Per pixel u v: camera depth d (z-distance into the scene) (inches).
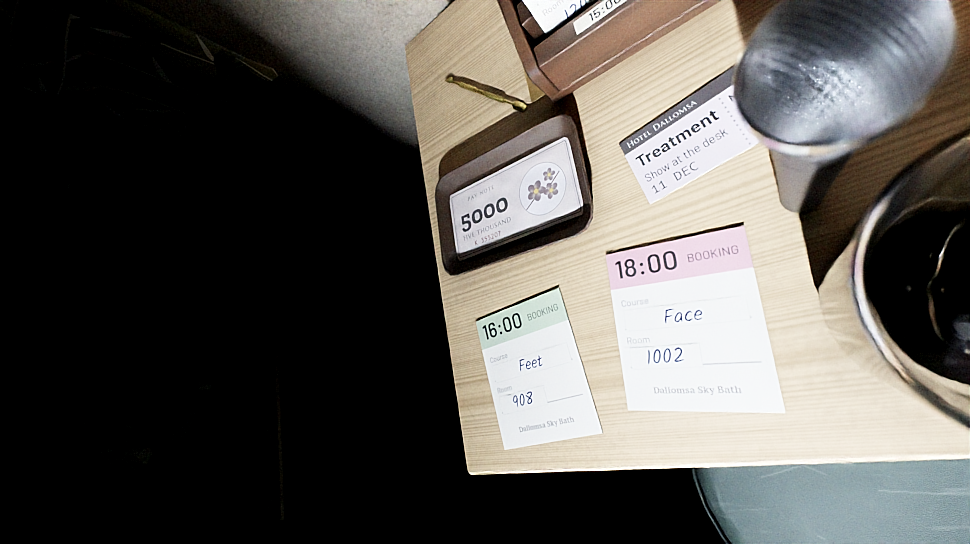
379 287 63.55
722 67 11.16
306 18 17.88
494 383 14.47
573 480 43.88
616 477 41.19
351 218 38.01
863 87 4.05
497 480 49.69
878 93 4.04
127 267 38.67
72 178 24.97
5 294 39.11
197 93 17.49
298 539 73.81
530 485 46.91
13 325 47.73
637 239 12.03
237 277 47.04
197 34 16.56
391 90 23.11
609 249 12.52
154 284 44.11
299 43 19.02
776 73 4.46
